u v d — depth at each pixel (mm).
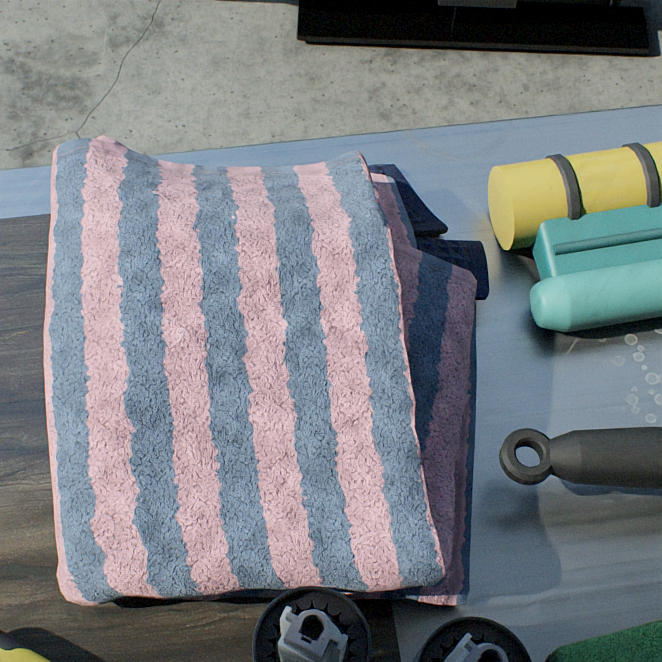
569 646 414
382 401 426
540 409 485
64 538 420
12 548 449
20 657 411
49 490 461
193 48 1694
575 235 495
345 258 443
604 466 435
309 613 367
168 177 473
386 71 1682
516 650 406
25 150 1592
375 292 438
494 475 471
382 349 431
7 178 537
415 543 408
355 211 460
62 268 444
